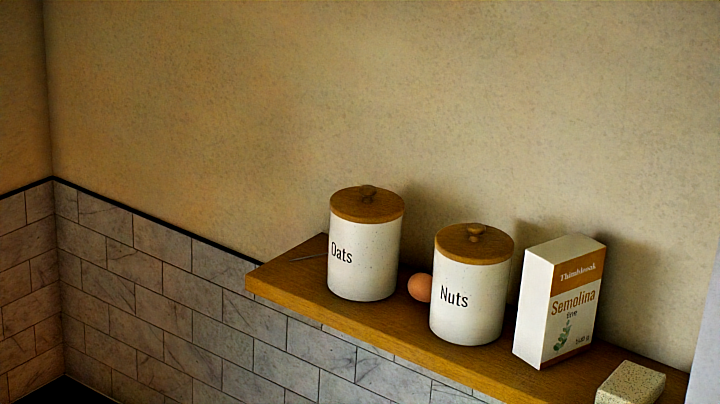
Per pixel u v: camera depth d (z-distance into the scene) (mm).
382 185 1940
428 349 1733
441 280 1725
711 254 1636
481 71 1758
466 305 1716
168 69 2145
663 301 1704
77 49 2273
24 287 2462
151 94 2192
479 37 1742
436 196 1882
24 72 2304
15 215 2383
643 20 1584
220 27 2037
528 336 1700
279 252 2130
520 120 1746
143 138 2245
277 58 1984
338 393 2146
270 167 2075
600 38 1629
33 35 2295
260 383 2263
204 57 2082
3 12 2221
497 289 1717
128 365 2490
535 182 1766
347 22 1874
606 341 1783
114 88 2247
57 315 2566
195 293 2289
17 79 2295
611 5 1604
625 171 1673
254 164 2095
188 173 2203
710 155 1591
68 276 2513
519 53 1711
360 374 2098
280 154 2051
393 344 1762
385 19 1830
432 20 1780
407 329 1780
